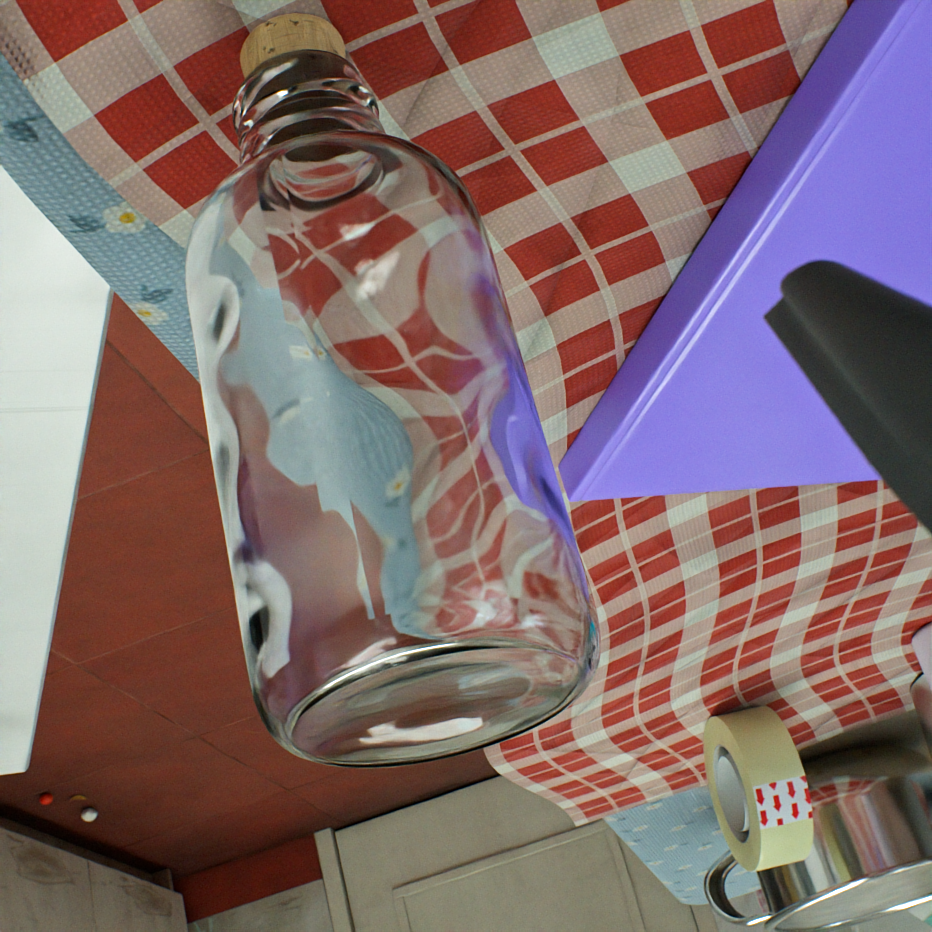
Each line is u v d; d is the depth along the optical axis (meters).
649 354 0.297
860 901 0.656
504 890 3.292
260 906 3.406
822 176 0.251
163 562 2.148
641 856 0.704
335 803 3.305
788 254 0.270
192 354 0.271
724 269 0.269
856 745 0.624
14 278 0.327
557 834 3.312
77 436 0.386
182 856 3.355
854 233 0.269
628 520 0.375
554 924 3.231
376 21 0.211
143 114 0.213
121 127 0.214
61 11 0.194
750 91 0.244
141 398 1.783
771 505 0.389
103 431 1.822
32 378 0.360
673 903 3.182
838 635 0.493
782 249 0.268
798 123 0.245
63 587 2.137
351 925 3.345
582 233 0.266
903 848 0.578
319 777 3.127
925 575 0.464
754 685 0.516
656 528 0.383
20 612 0.460
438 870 3.351
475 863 3.329
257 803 3.171
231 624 2.382
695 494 0.372
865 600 0.470
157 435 1.860
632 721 0.516
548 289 0.279
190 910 3.448
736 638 0.470
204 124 0.219
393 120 0.229
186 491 1.994
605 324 0.294
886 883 0.656
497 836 3.347
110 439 1.841
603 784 0.573
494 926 3.265
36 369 0.357
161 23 0.200
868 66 0.230
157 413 1.818
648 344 0.297
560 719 0.493
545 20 0.219
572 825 3.312
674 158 0.255
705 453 0.331
